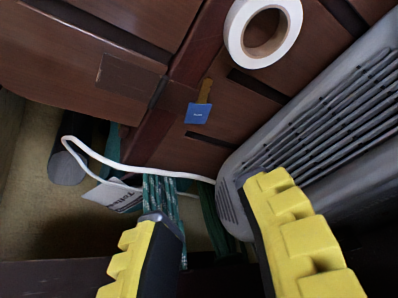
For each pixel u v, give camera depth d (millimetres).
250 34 170
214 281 266
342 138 185
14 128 684
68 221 836
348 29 187
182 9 146
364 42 174
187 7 146
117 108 198
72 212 844
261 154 239
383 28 165
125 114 205
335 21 175
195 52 171
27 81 163
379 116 155
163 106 204
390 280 283
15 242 755
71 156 620
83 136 546
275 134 227
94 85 175
